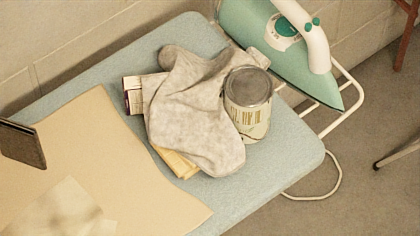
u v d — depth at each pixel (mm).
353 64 2572
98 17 1642
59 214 1373
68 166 1424
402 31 2636
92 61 1732
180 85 1407
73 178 1410
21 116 1472
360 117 2508
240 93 1365
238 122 1394
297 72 1489
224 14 1547
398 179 2407
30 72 1632
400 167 2426
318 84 1476
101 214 1373
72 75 1722
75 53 1677
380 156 2444
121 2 1659
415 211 2357
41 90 1691
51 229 1363
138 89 1413
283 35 1484
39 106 1482
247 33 1523
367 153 2449
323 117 2508
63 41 1630
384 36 2574
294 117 1473
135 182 1409
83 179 1411
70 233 1339
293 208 2363
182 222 1374
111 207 1387
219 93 1381
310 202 2372
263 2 1523
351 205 2367
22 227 1366
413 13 2358
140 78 1423
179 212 1383
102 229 1366
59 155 1434
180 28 1566
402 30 2631
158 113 1395
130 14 1701
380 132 2483
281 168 1424
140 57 1534
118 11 1674
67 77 1716
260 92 1366
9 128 1335
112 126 1461
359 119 2505
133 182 1409
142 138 1451
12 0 1454
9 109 1666
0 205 1387
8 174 1415
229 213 1383
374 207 2364
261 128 1416
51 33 1586
